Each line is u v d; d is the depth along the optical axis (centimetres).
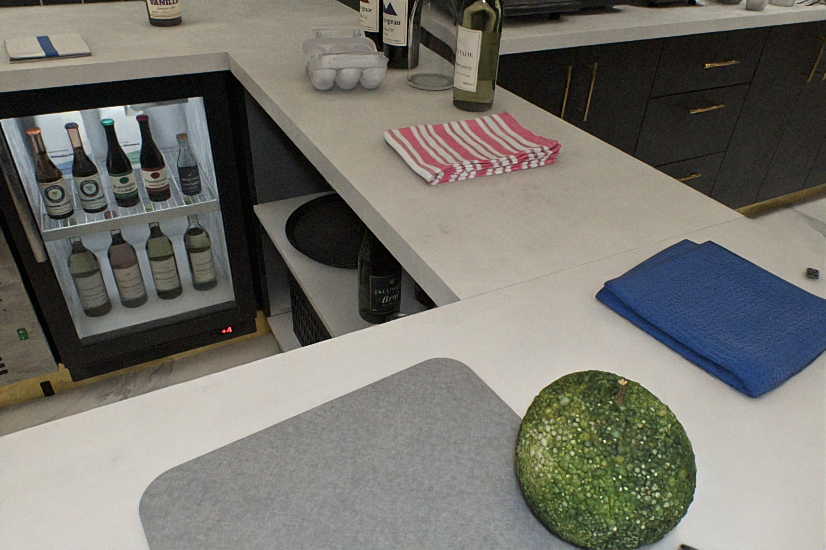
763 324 58.1
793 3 207.6
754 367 52.5
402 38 124.4
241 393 50.7
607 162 93.0
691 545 41.0
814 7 208.5
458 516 41.8
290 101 109.5
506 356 55.8
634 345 57.9
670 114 203.3
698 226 77.6
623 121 194.4
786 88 226.3
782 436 49.3
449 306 61.7
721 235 75.9
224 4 173.5
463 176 85.6
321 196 160.0
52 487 42.6
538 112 110.2
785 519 43.0
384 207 78.3
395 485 43.6
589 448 34.9
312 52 123.7
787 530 42.3
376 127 100.9
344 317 122.6
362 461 45.2
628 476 34.1
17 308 147.6
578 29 166.2
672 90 197.5
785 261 71.5
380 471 44.5
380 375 53.1
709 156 226.3
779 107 230.6
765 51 209.1
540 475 36.7
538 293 64.1
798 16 203.6
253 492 42.6
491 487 43.8
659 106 198.7
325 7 175.8
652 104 196.6
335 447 46.2
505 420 49.1
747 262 66.7
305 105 108.1
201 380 51.7
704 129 216.2
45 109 126.9
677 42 187.0
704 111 210.9
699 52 194.0
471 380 52.7
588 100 176.5
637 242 73.7
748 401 52.4
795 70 222.9
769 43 207.8
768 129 235.0
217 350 185.8
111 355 165.3
